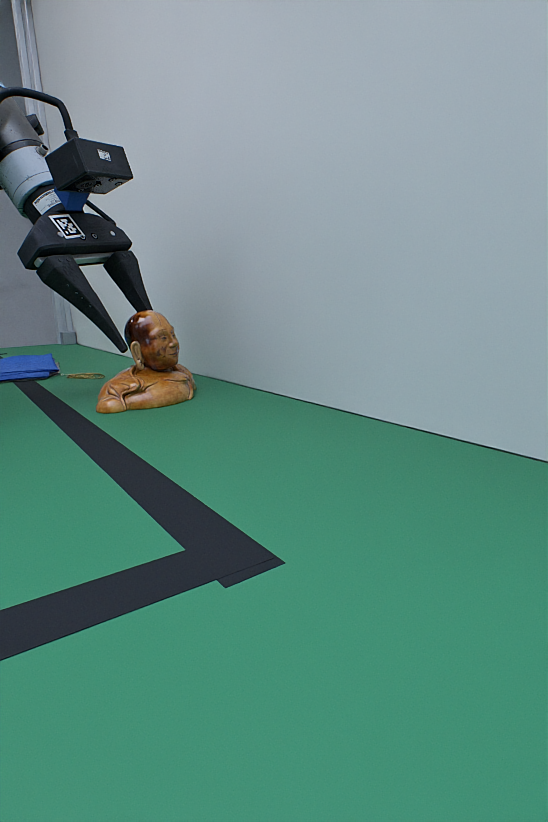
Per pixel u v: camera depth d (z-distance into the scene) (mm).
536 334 279
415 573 176
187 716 119
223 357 617
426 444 329
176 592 170
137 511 238
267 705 121
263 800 98
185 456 322
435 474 273
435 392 346
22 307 2037
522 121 268
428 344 345
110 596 169
